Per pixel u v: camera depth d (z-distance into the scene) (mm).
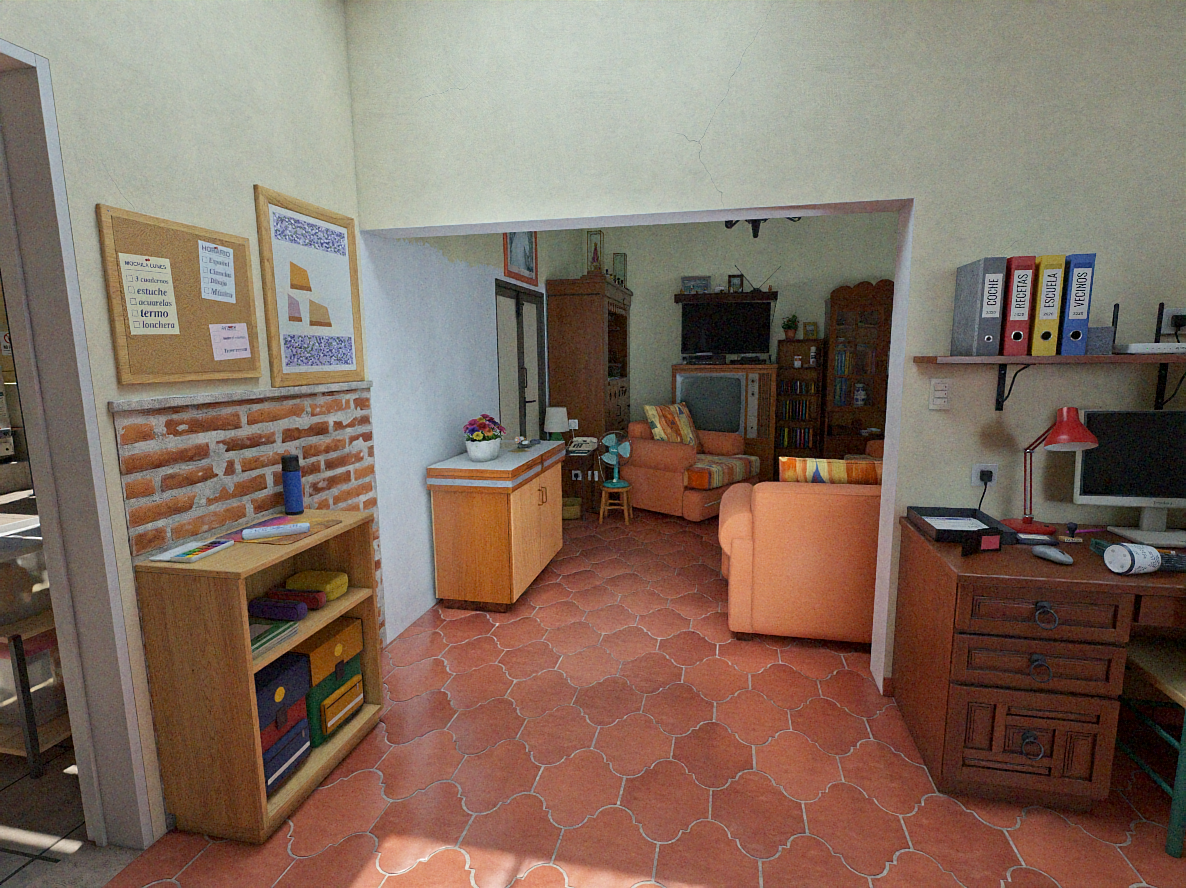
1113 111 2029
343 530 2035
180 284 1782
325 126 2424
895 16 2119
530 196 2479
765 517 2793
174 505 1795
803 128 2232
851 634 2794
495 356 4229
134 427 1668
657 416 5353
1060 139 2072
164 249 1730
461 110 2485
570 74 2375
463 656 2834
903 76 2141
